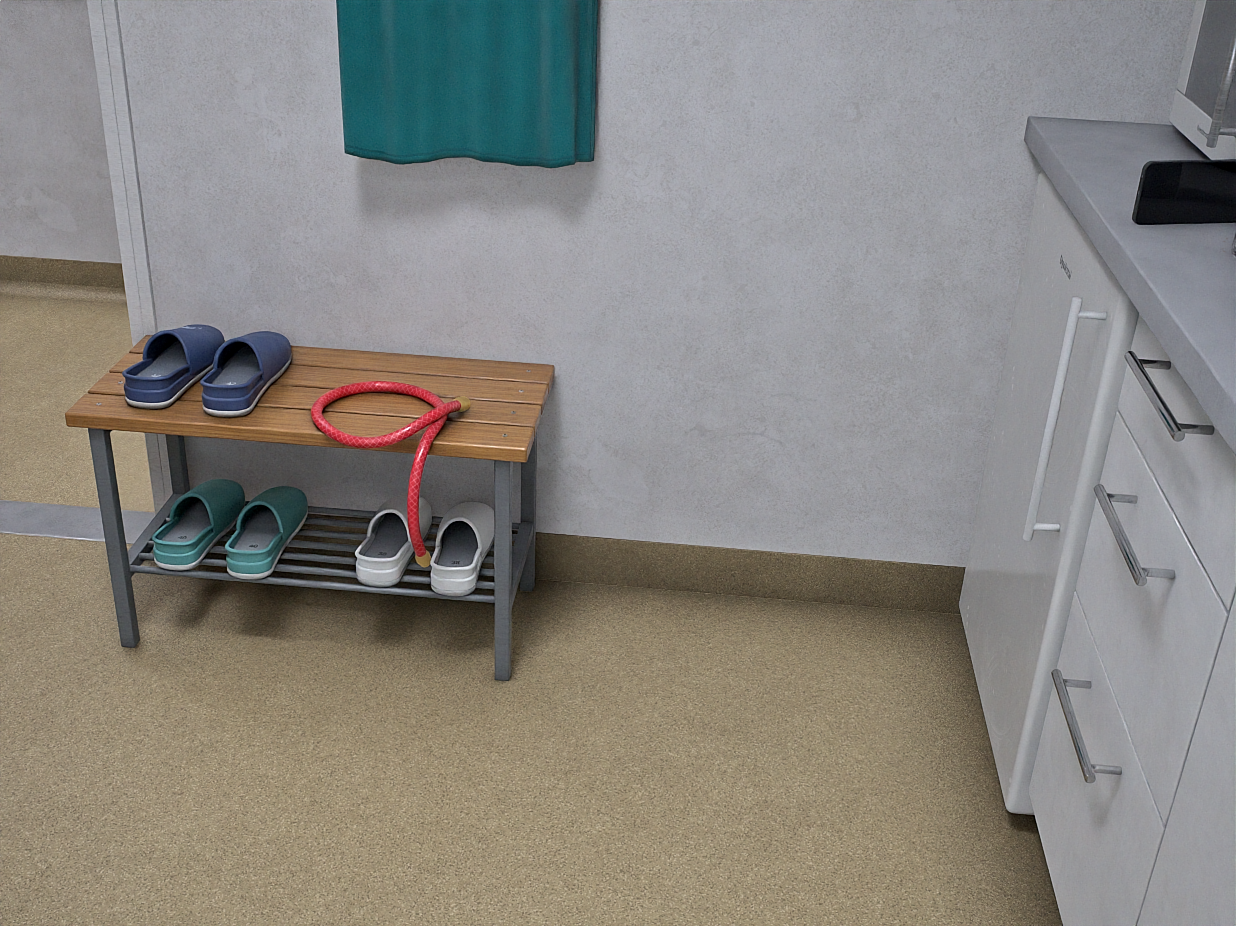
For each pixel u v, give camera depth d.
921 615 2.521
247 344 2.330
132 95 2.225
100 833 1.947
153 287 2.379
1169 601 1.432
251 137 2.239
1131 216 1.664
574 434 2.435
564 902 1.866
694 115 2.157
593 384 2.386
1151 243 1.574
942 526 2.451
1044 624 1.859
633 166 2.203
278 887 1.870
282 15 2.144
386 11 2.059
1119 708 1.573
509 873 1.910
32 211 3.648
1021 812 1.991
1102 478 1.705
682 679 2.320
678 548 2.518
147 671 2.281
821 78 2.113
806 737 2.197
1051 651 1.859
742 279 2.273
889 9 2.057
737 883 1.910
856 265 2.244
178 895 1.850
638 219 2.243
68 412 2.123
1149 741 1.459
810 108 2.135
